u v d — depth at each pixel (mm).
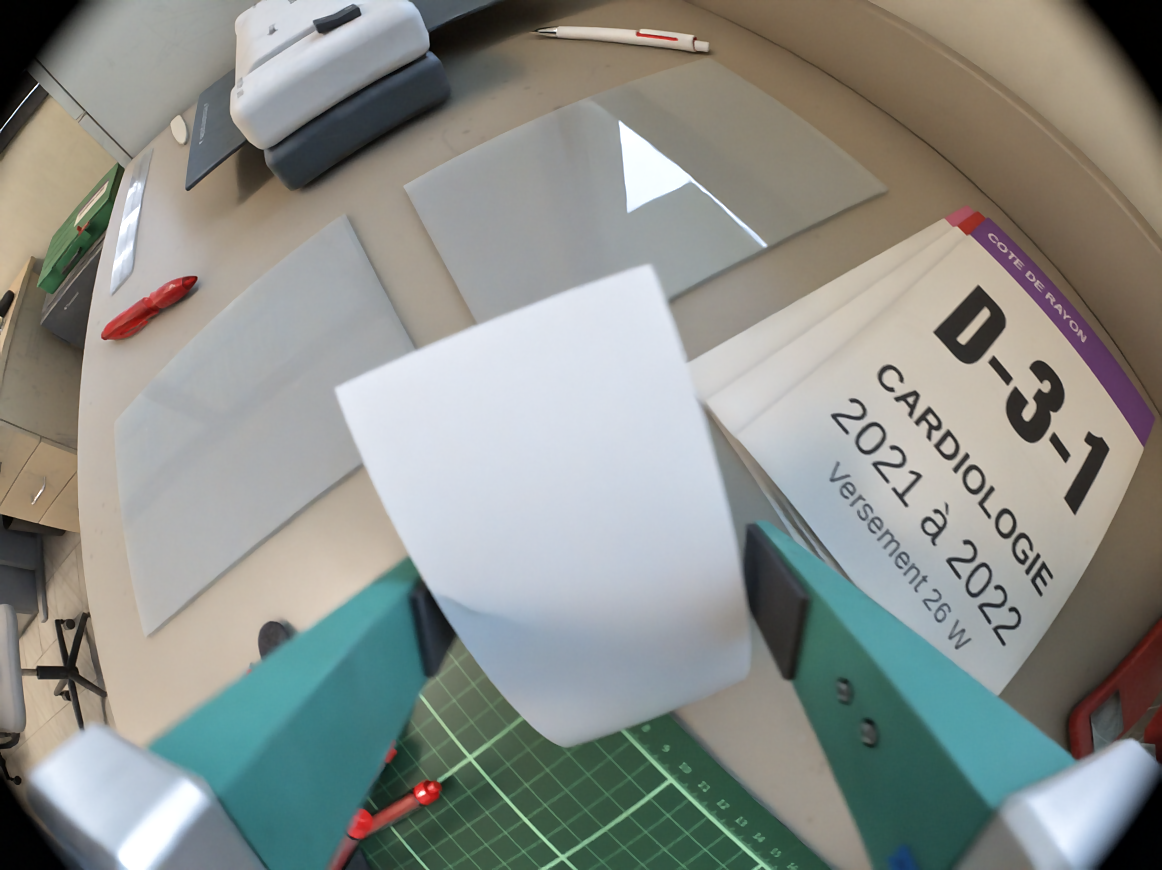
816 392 163
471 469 64
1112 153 111
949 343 161
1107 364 144
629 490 68
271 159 220
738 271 189
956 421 151
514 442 64
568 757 138
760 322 179
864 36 185
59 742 1007
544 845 128
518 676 76
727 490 161
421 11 267
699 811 126
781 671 67
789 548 78
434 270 211
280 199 259
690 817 125
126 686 167
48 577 1265
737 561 75
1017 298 162
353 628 54
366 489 181
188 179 235
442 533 65
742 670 96
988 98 146
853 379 162
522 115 244
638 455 66
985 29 132
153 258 277
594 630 75
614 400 64
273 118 198
